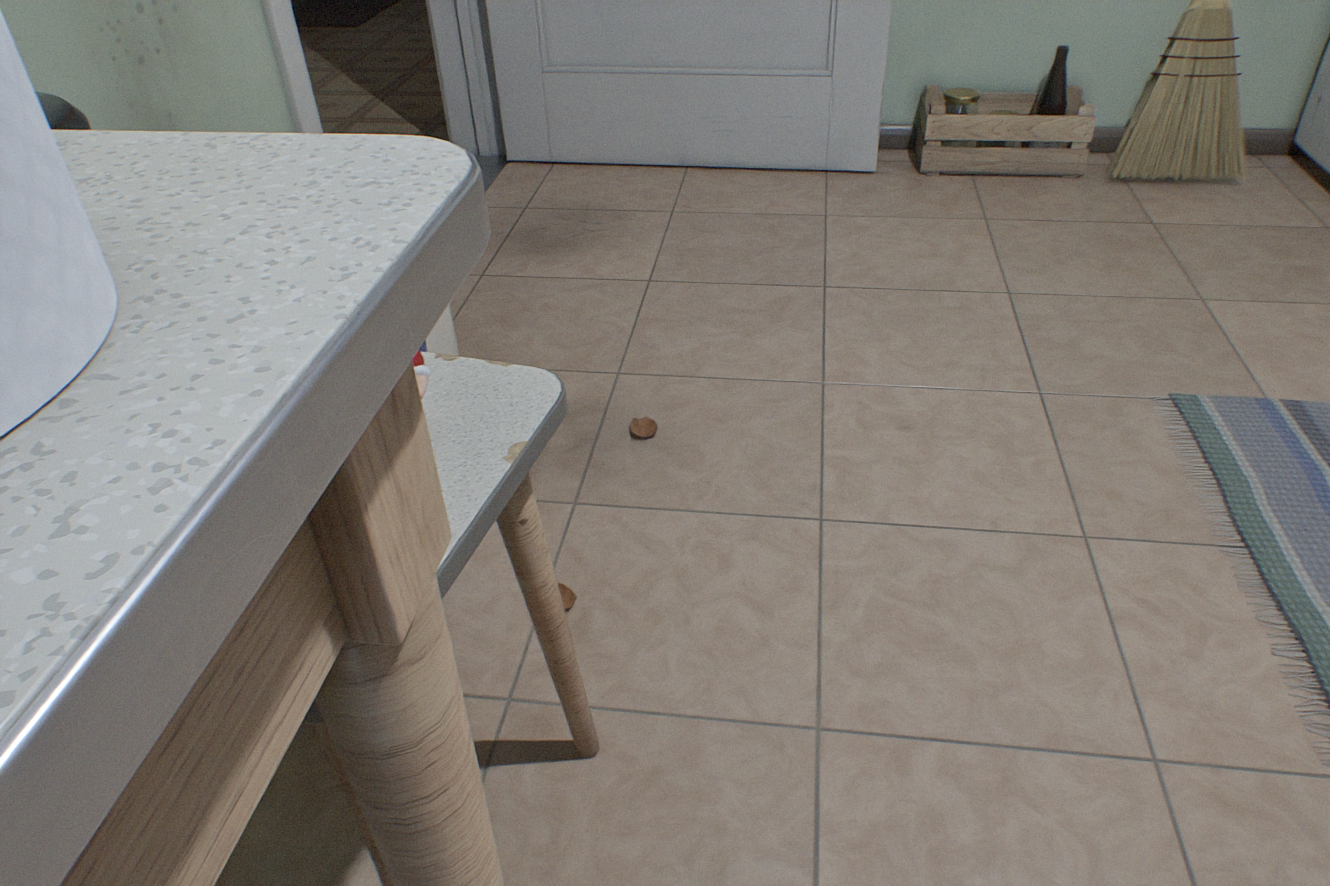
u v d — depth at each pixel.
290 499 0.162
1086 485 1.299
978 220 2.006
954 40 2.206
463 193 0.236
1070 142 2.252
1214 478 1.297
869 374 1.541
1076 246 1.891
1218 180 2.136
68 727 0.114
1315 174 2.145
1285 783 0.927
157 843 0.194
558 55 2.208
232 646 0.216
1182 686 1.024
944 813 0.914
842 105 2.150
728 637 1.101
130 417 0.157
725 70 2.153
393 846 0.347
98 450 0.149
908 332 1.644
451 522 0.593
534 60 2.210
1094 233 1.936
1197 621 1.097
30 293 0.155
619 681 1.055
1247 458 1.325
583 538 1.247
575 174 2.298
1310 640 1.061
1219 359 1.542
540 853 0.895
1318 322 1.625
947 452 1.368
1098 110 2.253
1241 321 1.636
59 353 0.162
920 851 0.884
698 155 2.276
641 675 1.061
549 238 2.006
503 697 1.044
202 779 0.208
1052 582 1.154
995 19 2.169
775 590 1.159
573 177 2.283
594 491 1.324
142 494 0.140
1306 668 1.038
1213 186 2.109
